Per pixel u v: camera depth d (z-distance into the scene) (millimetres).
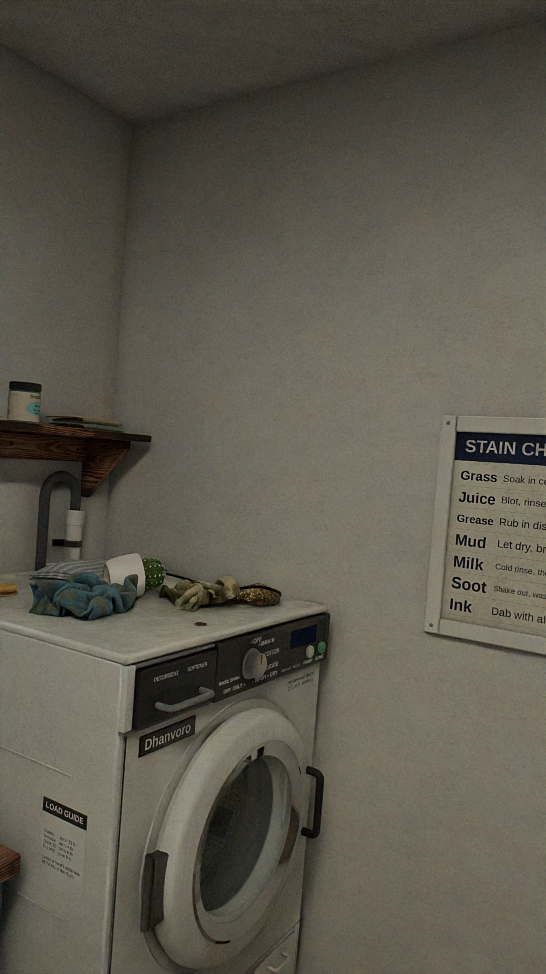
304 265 1863
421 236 1694
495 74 1605
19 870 1275
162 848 1281
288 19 1615
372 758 1750
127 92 1998
